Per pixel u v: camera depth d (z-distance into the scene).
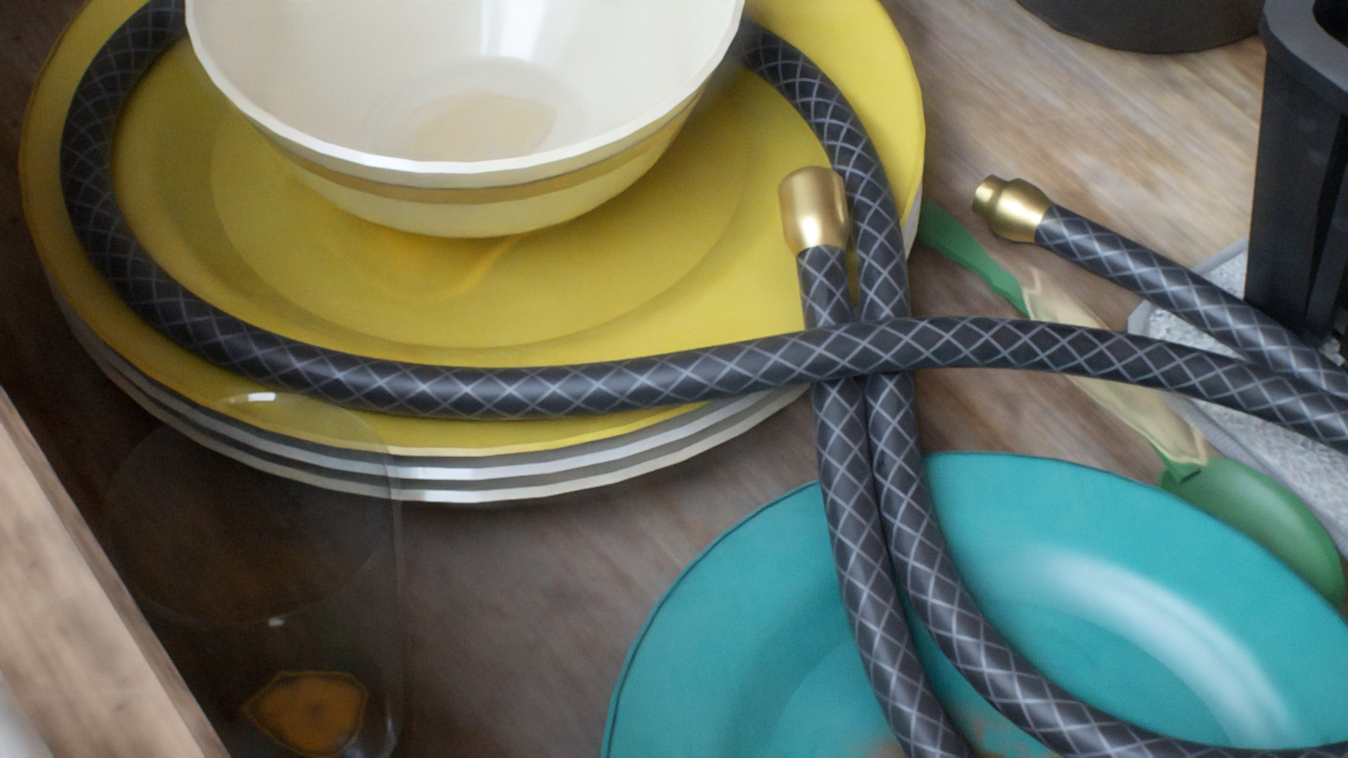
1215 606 0.476
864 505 0.477
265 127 0.498
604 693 0.484
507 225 0.519
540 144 0.575
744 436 0.538
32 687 0.245
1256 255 0.542
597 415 0.486
